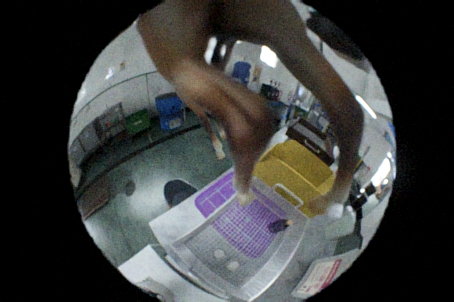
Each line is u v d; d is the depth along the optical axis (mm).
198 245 203
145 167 1188
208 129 96
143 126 1560
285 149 484
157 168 1240
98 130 667
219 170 1452
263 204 335
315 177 404
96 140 624
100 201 401
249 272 147
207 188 354
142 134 1693
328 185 306
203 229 245
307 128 714
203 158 1560
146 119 1541
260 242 230
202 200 314
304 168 439
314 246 188
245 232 255
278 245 219
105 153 1009
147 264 112
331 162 358
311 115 2635
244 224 275
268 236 246
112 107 774
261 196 328
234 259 178
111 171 868
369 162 1279
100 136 750
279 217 300
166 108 1587
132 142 1462
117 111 898
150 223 202
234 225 267
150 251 175
